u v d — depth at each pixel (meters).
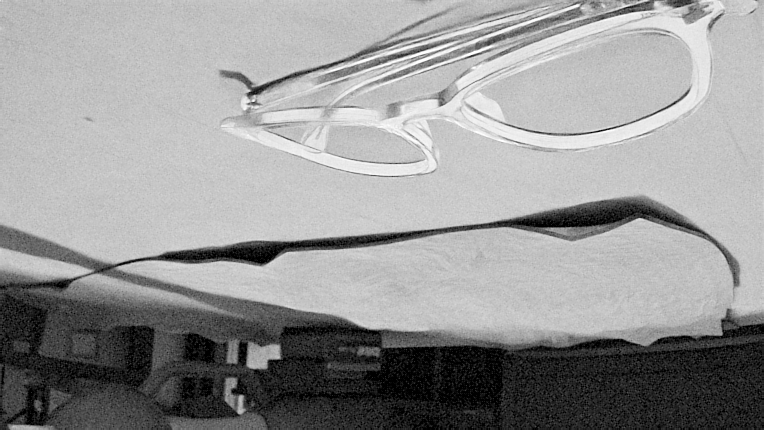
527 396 1.620
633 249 0.338
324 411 0.673
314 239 0.362
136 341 5.551
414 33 0.154
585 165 0.231
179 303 0.661
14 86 0.186
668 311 0.454
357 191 0.276
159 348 5.948
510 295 0.455
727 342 0.722
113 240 0.398
